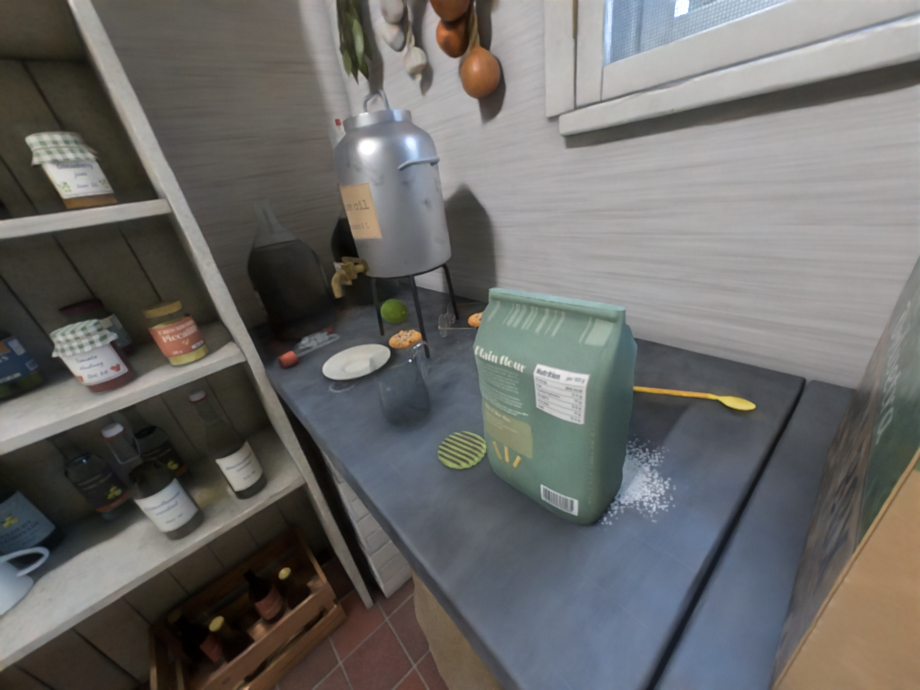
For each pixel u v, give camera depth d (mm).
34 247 683
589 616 254
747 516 301
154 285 809
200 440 955
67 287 724
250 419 1024
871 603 143
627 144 495
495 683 724
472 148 708
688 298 514
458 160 749
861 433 217
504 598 273
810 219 390
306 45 879
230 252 893
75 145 524
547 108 549
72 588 677
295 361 694
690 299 513
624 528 307
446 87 697
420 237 565
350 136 517
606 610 256
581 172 560
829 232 383
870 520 135
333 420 517
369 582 1192
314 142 947
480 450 412
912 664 142
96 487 775
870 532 134
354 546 1318
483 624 260
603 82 478
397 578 1137
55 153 507
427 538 327
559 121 526
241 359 688
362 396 564
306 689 965
